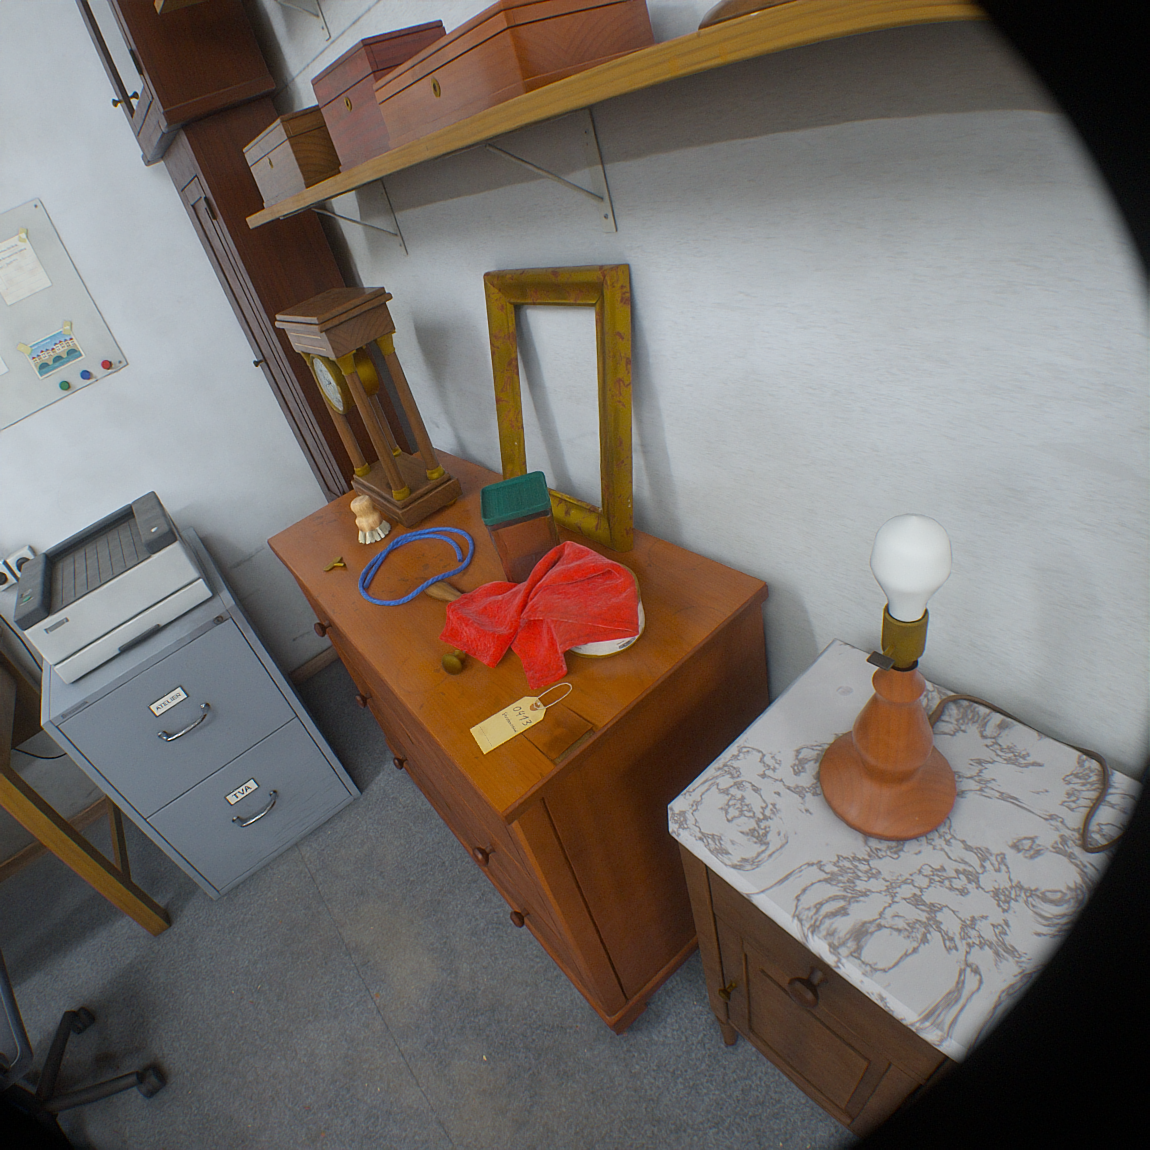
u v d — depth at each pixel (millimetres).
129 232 1567
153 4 1044
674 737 812
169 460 1791
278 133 922
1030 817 492
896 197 486
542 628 814
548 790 679
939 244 477
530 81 488
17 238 1431
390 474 1160
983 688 651
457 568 1026
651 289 775
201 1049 1255
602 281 793
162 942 1515
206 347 1756
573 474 1157
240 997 1338
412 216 1146
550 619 783
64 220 1479
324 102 817
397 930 1378
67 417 1618
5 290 1451
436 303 1246
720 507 879
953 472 569
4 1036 910
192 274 1679
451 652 884
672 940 1025
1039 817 488
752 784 627
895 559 419
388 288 1389
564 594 795
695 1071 978
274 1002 1310
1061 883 432
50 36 1325
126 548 1411
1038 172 383
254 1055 1219
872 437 627
